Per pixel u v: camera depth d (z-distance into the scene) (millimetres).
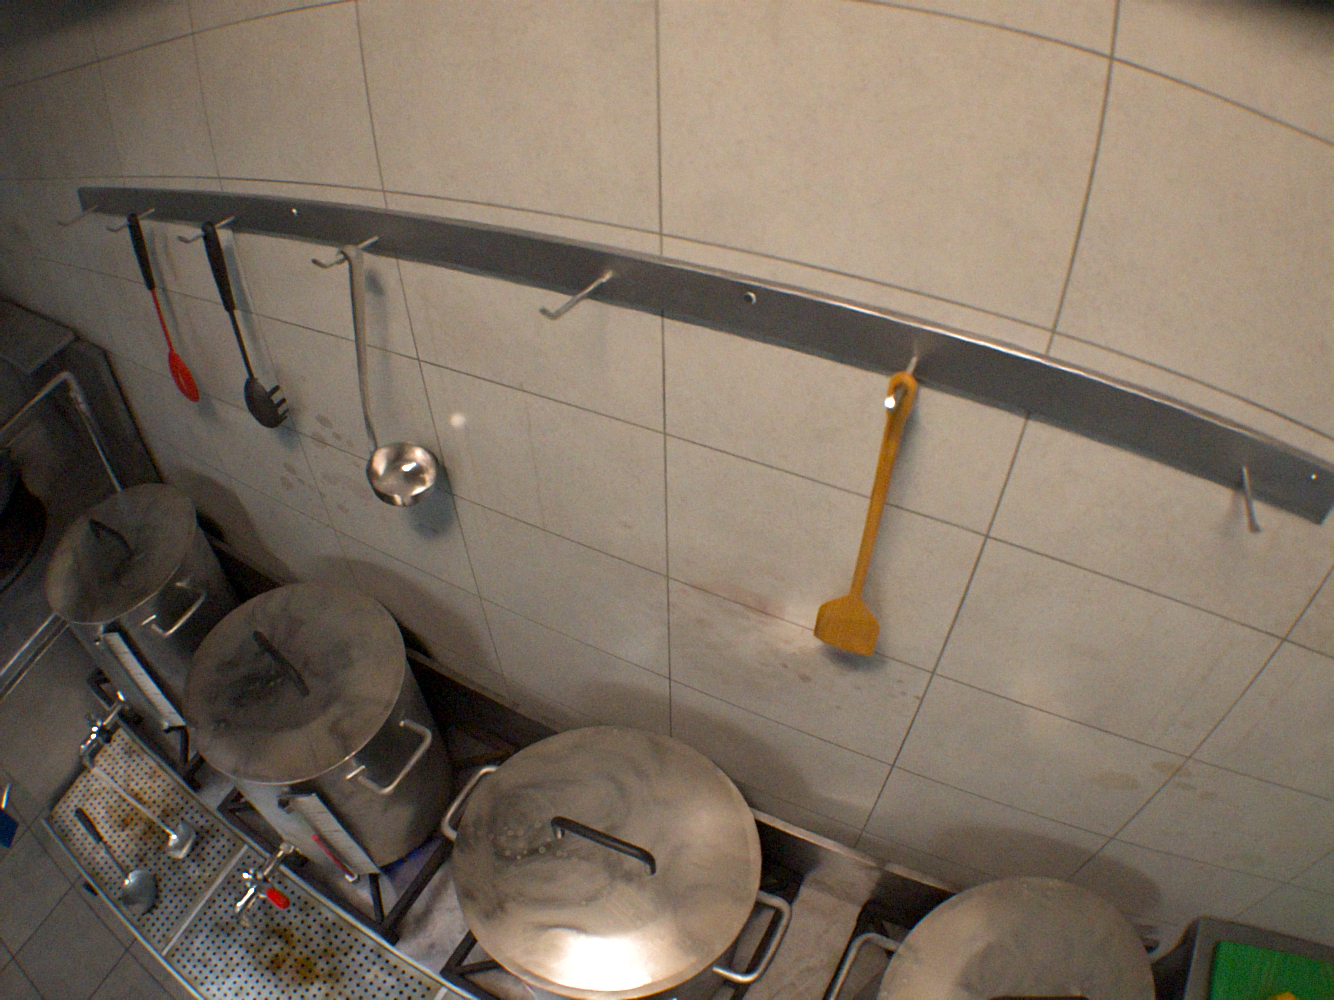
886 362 569
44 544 1472
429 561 1121
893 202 500
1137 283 448
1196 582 557
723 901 787
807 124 492
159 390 1263
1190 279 425
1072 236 453
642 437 756
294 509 1250
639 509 825
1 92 950
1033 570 635
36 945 1409
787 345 615
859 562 641
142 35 703
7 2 780
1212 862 751
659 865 813
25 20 788
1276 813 651
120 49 736
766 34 461
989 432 576
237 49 660
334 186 730
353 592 1114
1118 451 529
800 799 1066
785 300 576
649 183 577
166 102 763
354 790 965
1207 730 639
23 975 1342
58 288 1279
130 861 1252
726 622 879
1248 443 455
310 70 642
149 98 772
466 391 836
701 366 669
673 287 615
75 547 1163
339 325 871
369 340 861
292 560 1401
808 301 568
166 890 1220
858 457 652
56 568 1133
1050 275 477
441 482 972
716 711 1012
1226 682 596
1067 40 372
